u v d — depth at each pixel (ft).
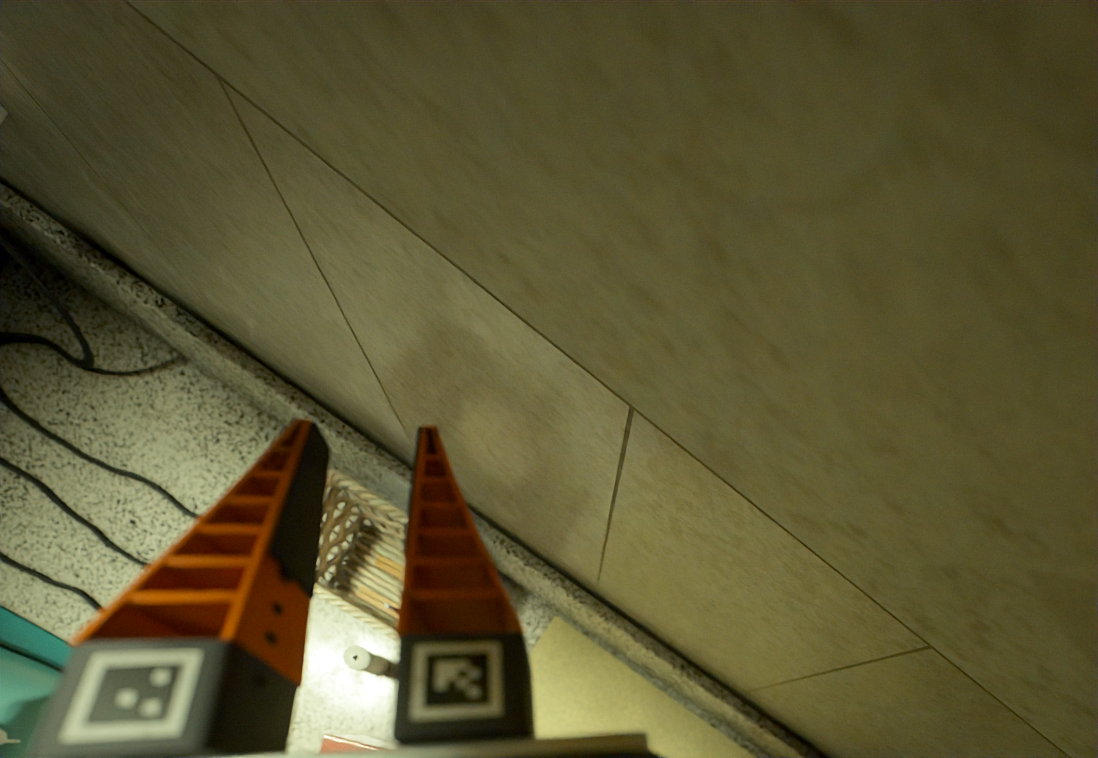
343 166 0.464
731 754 1.617
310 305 0.739
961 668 0.632
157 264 0.929
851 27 0.224
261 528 0.250
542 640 1.483
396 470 1.149
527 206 0.394
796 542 0.590
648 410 0.529
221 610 0.230
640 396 0.516
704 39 0.254
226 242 0.712
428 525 0.290
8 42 0.581
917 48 0.219
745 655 1.036
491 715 0.215
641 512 0.737
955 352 0.317
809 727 1.241
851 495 0.475
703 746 1.598
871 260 0.299
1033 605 0.471
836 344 0.355
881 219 0.279
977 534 0.434
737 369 0.421
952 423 0.359
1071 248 0.248
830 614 0.695
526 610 1.478
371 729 1.436
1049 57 0.203
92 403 1.254
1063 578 0.425
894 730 0.945
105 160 0.697
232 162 0.548
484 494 1.051
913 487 0.427
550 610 1.490
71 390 1.244
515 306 0.501
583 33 0.279
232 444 1.313
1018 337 0.292
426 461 0.302
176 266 0.888
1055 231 0.245
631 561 0.927
